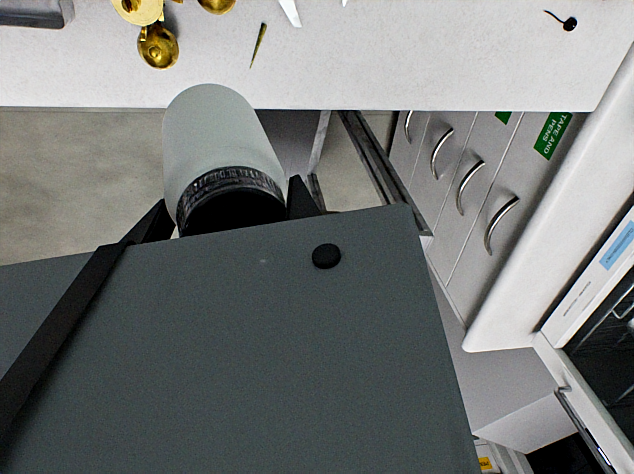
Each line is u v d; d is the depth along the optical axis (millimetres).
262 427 58
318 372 63
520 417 1361
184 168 142
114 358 75
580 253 764
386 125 1513
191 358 70
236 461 55
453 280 1028
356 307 70
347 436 54
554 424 1457
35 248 1646
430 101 511
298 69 460
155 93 454
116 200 1553
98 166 1450
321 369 63
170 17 407
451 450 50
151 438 61
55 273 100
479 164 881
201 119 158
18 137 1340
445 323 1667
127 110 1334
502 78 505
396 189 759
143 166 1476
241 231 95
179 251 95
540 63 499
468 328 966
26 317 90
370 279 74
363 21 437
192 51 431
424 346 62
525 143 748
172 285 86
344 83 479
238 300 78
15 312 92
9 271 106
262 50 441
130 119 1355
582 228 717
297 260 83
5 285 101
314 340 67
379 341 64
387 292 71
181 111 171
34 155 1388
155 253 96
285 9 414
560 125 664
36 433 66
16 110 1283
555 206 671
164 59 390
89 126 1350
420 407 55
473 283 937
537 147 718
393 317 67
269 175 147
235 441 58
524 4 450
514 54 487
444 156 1051
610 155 615
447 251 1053
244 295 79
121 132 1380
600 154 610
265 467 54
